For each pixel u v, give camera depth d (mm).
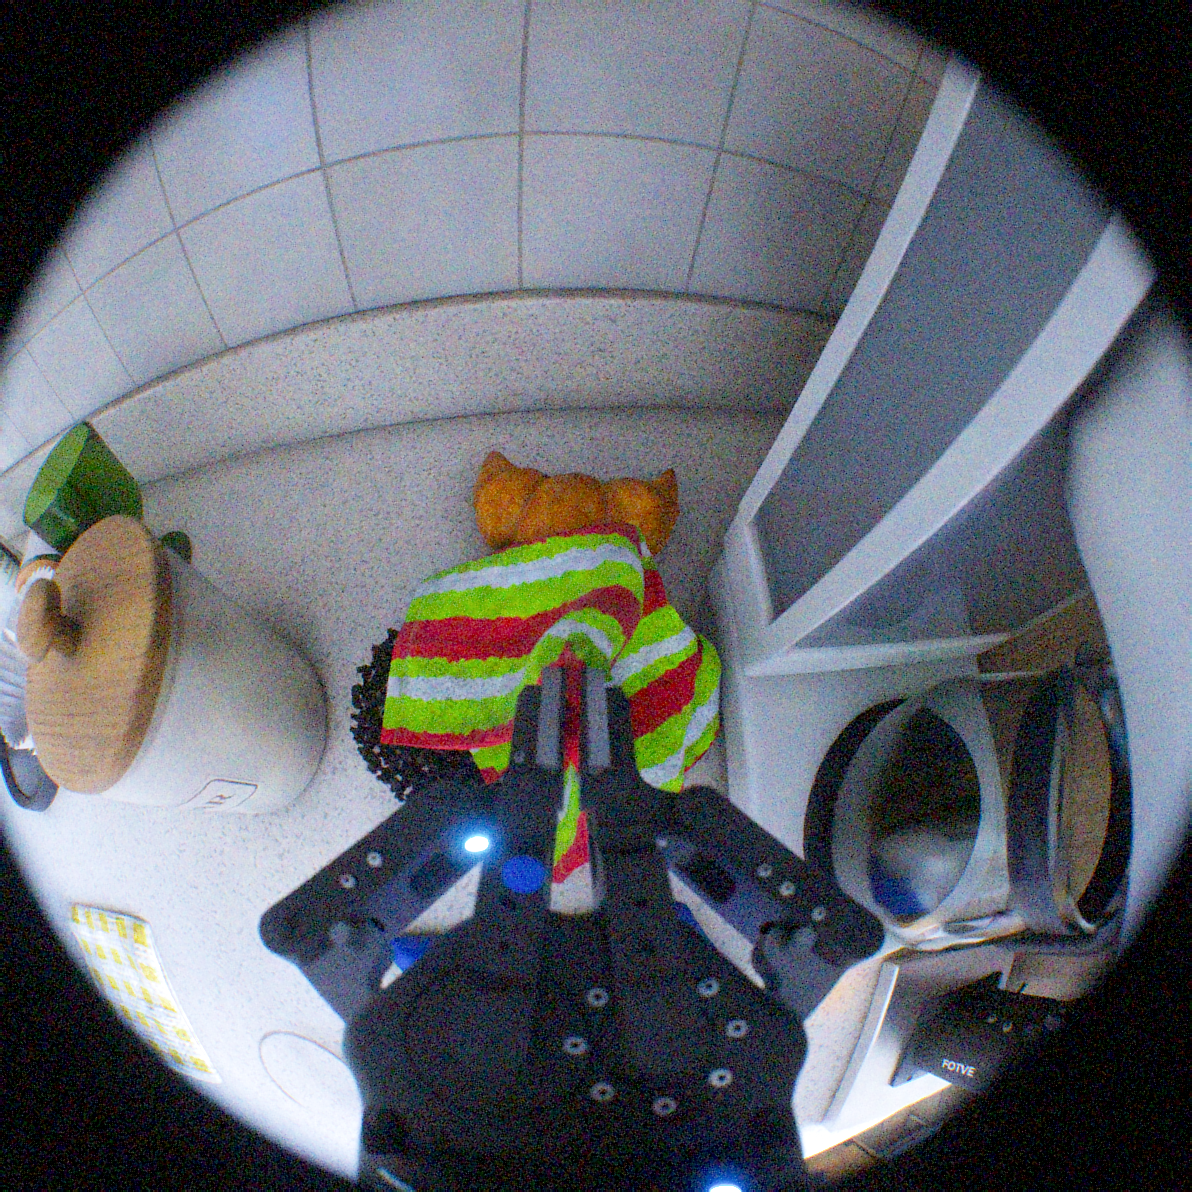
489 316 248
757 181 181
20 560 198
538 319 256
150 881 148
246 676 148
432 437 315
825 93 116
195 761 114
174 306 166
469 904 190
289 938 53
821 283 249
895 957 177
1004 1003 108
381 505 286
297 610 249
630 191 190
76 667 79
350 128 119
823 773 193
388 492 291
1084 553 51
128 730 80
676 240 223
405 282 222
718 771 232
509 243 214
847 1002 165
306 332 224
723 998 54
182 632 113
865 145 143
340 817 201
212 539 263
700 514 304
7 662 103
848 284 248
